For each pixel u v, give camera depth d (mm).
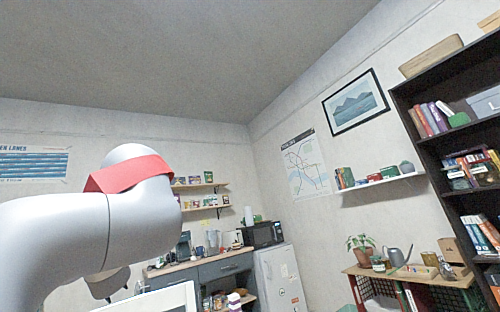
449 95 1310
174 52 1842
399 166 1449
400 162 1570
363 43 1829
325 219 2126
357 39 1876
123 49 1727
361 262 1561
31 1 1297
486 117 990
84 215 180
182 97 2469
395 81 1610
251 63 2134
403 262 1427
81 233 173
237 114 3077
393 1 1633
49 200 176
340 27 1895
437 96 1360
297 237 2451
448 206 1118
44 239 156
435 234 1389
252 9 1591
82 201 189
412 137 1228
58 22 1441
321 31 1901
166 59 1900
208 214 2587
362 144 1818
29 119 2036
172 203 245
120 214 199
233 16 1619
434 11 1417
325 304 2105
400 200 1565
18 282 137
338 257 1992
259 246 2269
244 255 2104
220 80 2299
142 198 225
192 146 2819
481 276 1007
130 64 1884
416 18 1493
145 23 1552
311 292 2259
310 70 2335
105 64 1837
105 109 2427
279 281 2120
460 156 1262
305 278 2334
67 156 2080
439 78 1288
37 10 1350
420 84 1319
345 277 1927
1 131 1893
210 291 2228
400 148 1572
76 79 1941
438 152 1350
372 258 1408
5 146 1876
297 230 2453
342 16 1788
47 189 1914
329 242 2080
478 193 1196
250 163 3212
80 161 2120
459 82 1273
